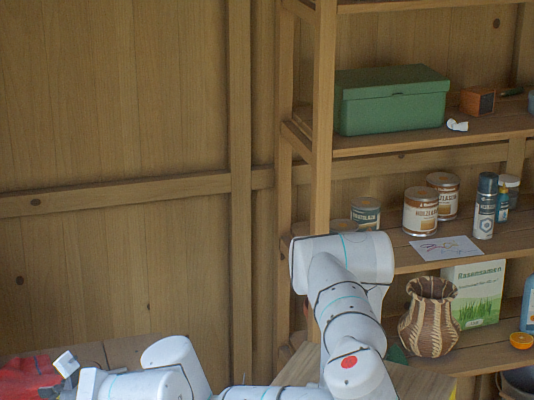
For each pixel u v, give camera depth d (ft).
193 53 8.331
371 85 7.823
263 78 8.619
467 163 9.480
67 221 8.614
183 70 8.367
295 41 8.566
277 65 8.377
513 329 9.717
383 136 7.940
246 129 8.624
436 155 9.334
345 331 5.307
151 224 8.873
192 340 9.527
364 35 8.741
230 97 8.455
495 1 7.526
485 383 10.751
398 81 7.933
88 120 8.292
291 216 9.286
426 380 7.099
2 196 8.239
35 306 8.866
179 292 9.255
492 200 8.662
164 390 5.293
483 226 8.766
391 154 9.213
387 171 9.243
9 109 8.054
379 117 7.928
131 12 8.027
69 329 9.068
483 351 9.334
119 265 8.951
